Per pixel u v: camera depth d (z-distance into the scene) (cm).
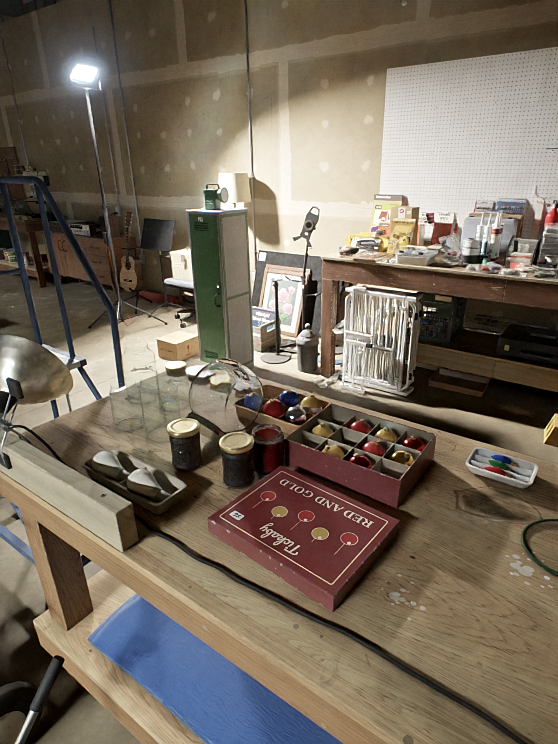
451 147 349.8
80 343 443.3
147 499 99.7
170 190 528.0
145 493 97.1
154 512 94.9
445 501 98.0
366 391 341.4
